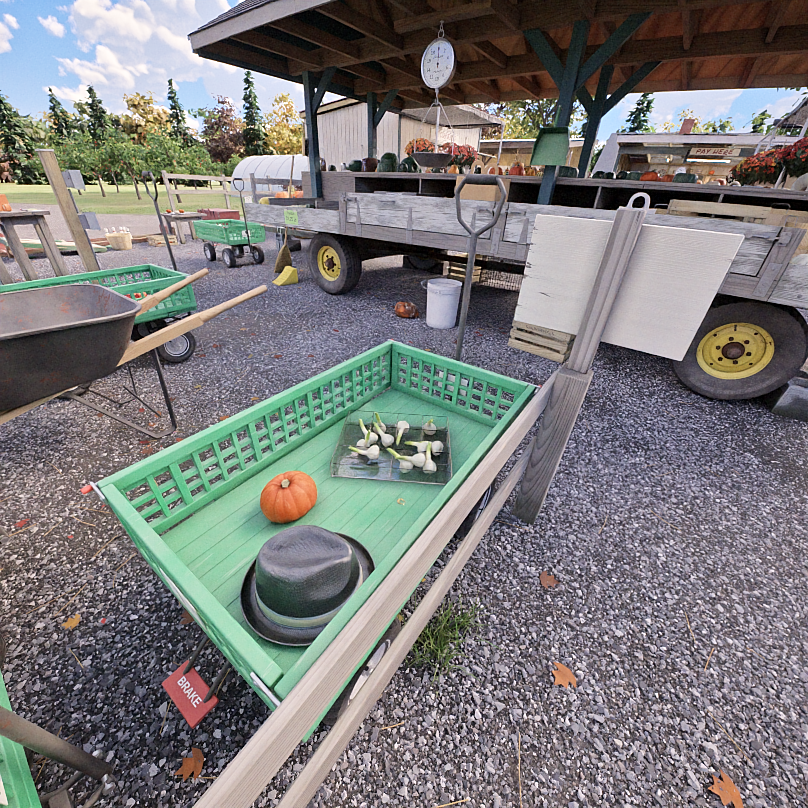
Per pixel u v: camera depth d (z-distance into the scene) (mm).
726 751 755
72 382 1305
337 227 3043
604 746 762
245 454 931
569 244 909
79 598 991
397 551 568
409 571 504
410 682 862
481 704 825
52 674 828
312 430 1117
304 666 424
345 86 4023
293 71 3407
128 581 1042
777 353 1861
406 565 500
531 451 1155
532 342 2820
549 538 1245
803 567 1167
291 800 464
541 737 777
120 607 974
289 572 607
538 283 998
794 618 1015
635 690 855
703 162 10775
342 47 2815
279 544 666
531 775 722
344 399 1204
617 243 811
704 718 809
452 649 929
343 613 481
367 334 2848
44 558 1089
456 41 2512
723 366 2073
